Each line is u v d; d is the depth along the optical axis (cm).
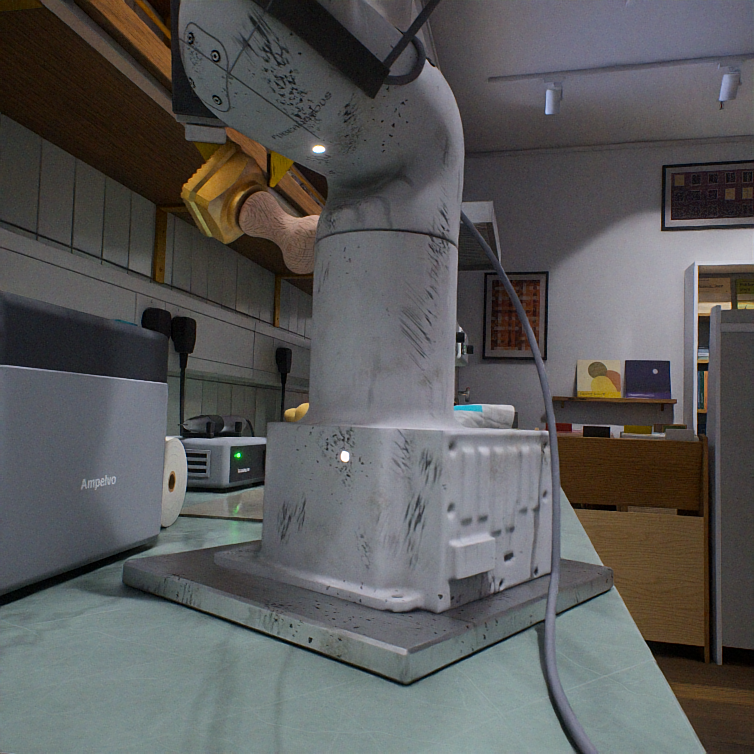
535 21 363.8
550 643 25.0
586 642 27.9
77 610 30.1
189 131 48.4
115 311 82.6
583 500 309.7
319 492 30.3
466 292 534.7
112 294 82.0
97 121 73.9
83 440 35.6
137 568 33.8
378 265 32.8
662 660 288.5
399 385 32.6
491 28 371.2
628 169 513.7
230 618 28.7
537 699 22.0
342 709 20.8
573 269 517.7
